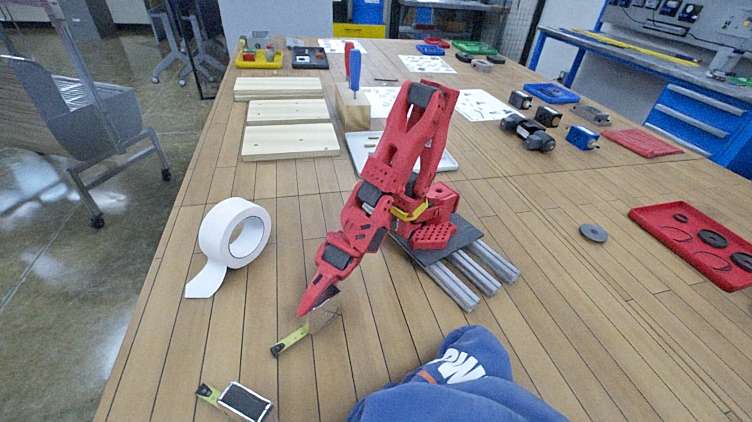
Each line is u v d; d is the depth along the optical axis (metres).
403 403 0.236
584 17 3.033
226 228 0.427
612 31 2.785
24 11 4.791
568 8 3.193
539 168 0.805
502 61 1.627
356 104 0.854
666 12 2.195
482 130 0.960
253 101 0.953
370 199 0.391
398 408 0.235
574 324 0.455
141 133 1.868
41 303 1.367
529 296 0.488
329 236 0.392
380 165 0.382
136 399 0.337
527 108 1.132
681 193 0.767
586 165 0.839
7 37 2.901
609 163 0.860
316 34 1.959
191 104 3.115
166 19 3.180
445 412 0.222
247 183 0.656
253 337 0.402
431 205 0.505
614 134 0.985
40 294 1.400
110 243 1.663
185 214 0.568
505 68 1.574
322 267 0.380
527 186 0.734
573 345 0.429
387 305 0.455
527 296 0.487
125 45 4.545
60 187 1.982
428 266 0.498
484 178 0.748
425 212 0.496
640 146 0.925
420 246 0.504
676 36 2.189
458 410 0.223
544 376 0.393
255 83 1.029
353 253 0.384
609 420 0.359
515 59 4.032
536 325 0.449
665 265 0.565
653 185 0.786
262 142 0.762
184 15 3.431
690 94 1.742
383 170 0.379
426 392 0.238
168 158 2.336
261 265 0.493
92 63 3.839
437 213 0.507
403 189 0.391
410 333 0.424
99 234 1.705
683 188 0.787
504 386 0.269
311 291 0.368
